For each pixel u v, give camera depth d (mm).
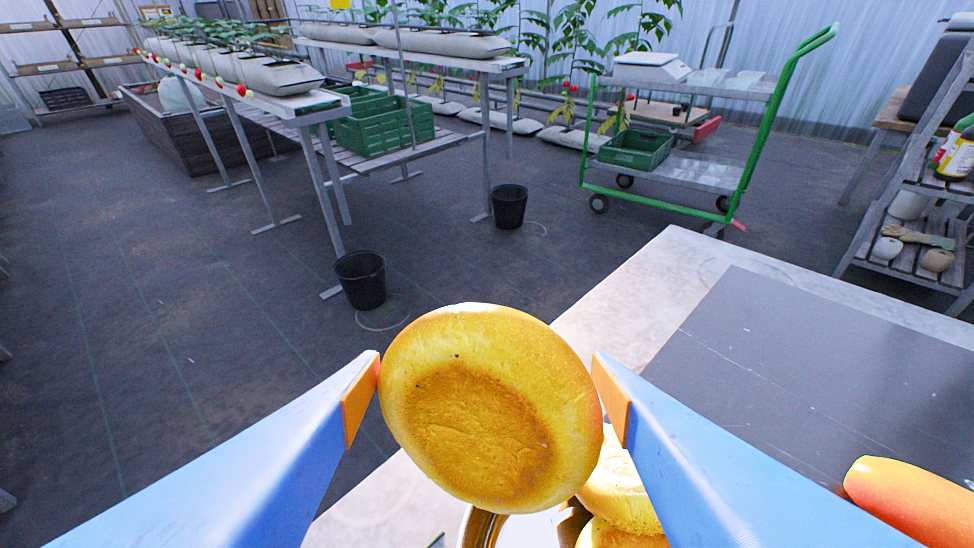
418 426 124
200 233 2376
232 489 68
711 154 3182
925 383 326
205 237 2336
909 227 1934
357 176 1707
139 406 1389
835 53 3064
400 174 3031
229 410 1364
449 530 250
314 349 1585
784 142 3359
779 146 3285
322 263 2079
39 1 4397
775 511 63
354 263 1807
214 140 3084
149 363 1550
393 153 1849
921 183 1510
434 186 2833
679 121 3181
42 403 1411
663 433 85
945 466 271
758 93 1681
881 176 2750
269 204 2337
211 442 1268
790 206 2438
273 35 1252
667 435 84
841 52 3039
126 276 2033
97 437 1296
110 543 57
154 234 2383
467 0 5253
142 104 3155
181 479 70
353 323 1701
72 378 1500
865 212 2226
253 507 65
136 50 2308
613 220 2360
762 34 3316
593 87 2054
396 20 1555
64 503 1130
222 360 1551
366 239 2264
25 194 2928
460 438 122
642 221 2338
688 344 367
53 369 1539
